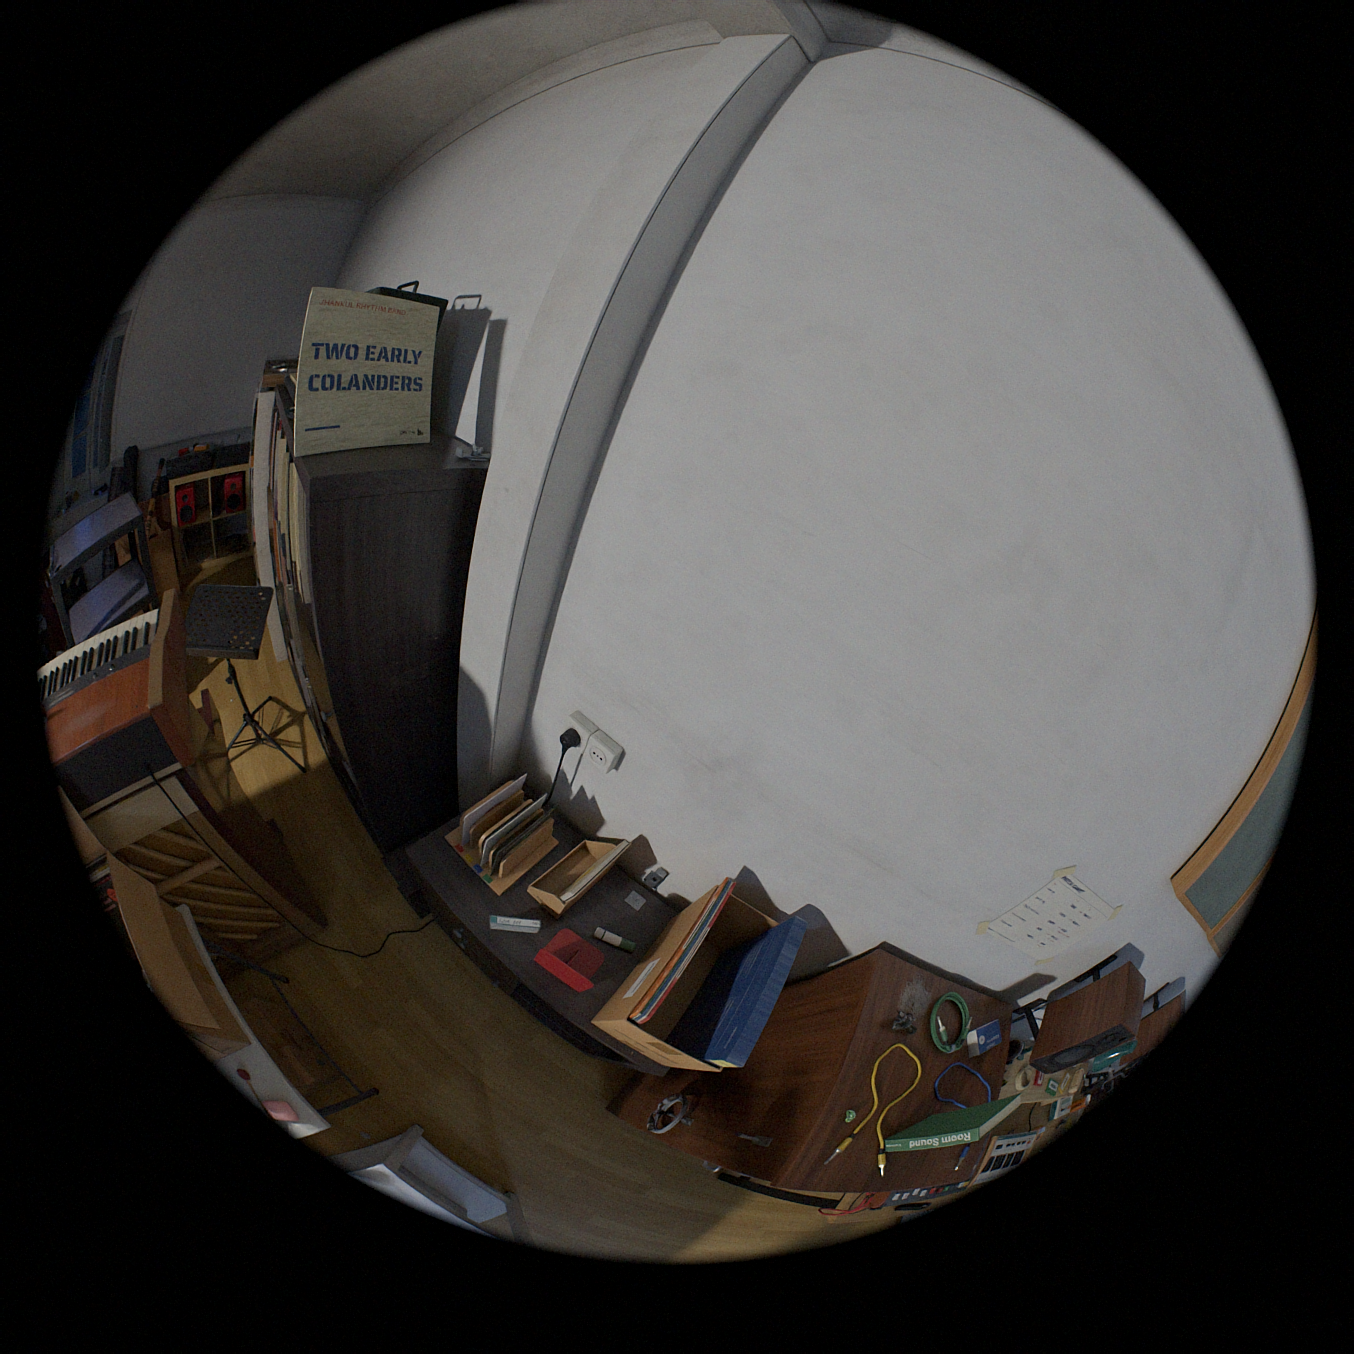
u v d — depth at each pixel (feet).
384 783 2.705
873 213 0.955
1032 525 1.101
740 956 2.071
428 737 2.996
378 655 2.151
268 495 3.340
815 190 1.018
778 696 1.865
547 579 2.310
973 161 0.486
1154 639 0.815
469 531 2.336
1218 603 0.503
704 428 1.706
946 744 1.482
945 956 1.627
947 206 0.748
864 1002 1.409
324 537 1.459
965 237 0.792
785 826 2.029
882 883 1.788
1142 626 0.854
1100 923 0.933
